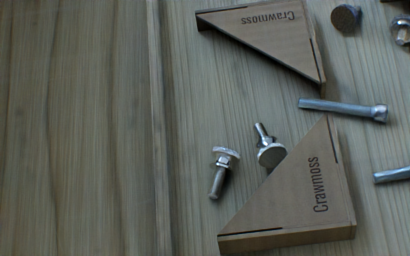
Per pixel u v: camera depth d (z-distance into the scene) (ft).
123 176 1.502
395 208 1.354
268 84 1.555
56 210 1.471
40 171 1.531
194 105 1.542
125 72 1.667
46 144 1.570
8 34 1.776
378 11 1.646
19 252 1.424
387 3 1.657
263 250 1.332
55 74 1.685
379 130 1.458
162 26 1.685
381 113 1.440
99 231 1.433
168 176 1.408
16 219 1.468
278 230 1.282
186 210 1.396
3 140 1.588
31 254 1.418
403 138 1.442
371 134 1.455
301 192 1.322
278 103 1.523
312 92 1.531
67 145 1.563
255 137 1.479
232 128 1.498
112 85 1.648
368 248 1.313
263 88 1.550
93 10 1.795
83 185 1.499
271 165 1.423
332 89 1.530
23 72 1.699
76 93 1.645
